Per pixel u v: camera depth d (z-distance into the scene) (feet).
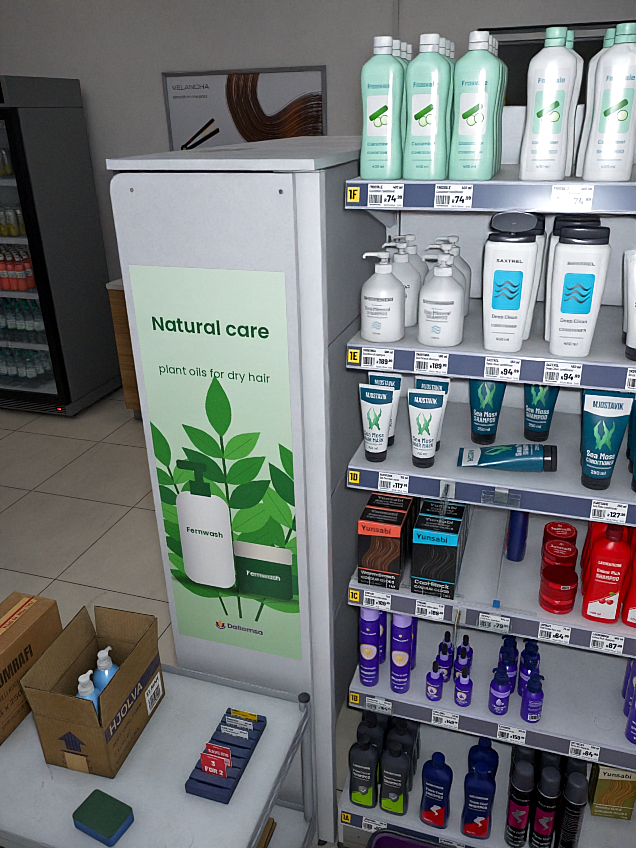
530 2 10.843
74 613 8.794
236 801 4.349
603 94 3.346
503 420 5.160
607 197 3.442
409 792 5.696
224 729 4.727
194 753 4.683
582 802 4.870
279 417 4.259
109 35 13.075
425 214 5.011
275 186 3.684
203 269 4.010
